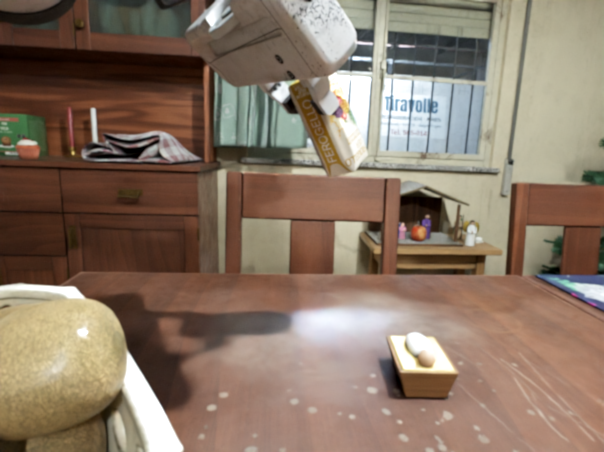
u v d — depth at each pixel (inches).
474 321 18.96
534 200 35.01
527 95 77.90
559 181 82.46
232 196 32.43
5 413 4.50
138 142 56.21
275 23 10.34
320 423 11.48
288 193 32.84
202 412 11.73
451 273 84.37
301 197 32.92
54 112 68.74
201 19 13.20
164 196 56.54
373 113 76.70
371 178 33.11
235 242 32.76
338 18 10.18
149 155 55.90
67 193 55.09
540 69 77.07
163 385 12.94
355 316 19.01
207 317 18.19
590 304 21.56
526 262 85.67
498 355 15.80
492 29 76.06
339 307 20.01
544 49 76.32
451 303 21.14
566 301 22.40
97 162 54.71
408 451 10.53
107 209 56.11
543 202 35.13
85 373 4.86
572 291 23.39
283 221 78.28
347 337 16.85
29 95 67.77
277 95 15.36
